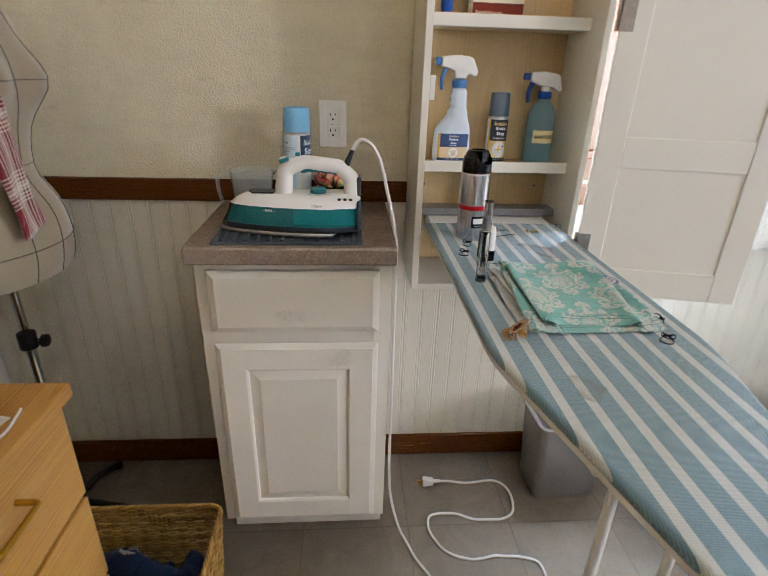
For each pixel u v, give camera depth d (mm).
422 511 1505
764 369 1691
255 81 1224
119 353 1504
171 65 1198
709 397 591
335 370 1148
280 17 1172
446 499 1549
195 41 1180
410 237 1271
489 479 1621
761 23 994
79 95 1211
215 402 1177
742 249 1167
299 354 1116
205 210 1345
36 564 724
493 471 1664
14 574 676
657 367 649
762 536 413
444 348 1573
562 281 860
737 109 1059
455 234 1151
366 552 1372
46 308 1430
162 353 1514
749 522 426
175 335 1492
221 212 1210
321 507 1309
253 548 1373
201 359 1531
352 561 1346
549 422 576
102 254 1376
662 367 649
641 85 1067
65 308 1434
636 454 498
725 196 1131
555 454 1477
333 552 1369
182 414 1609
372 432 1222
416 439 1700
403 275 1462
